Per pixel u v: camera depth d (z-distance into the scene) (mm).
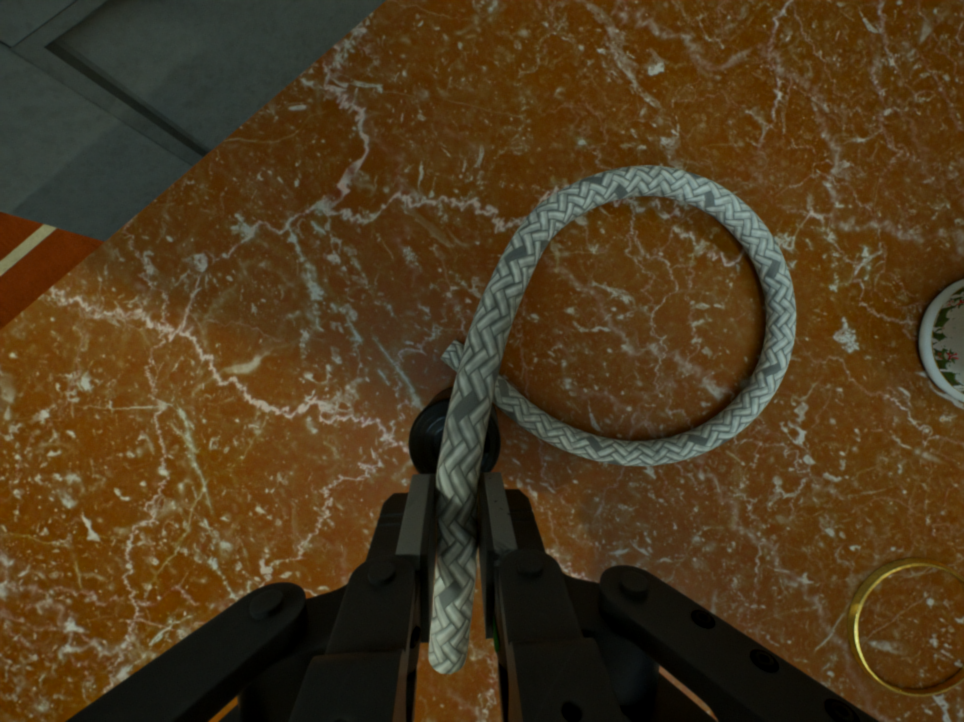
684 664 62
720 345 206
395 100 201
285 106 200
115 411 199
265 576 201
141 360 199
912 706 209
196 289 199
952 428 209
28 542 198
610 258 204
